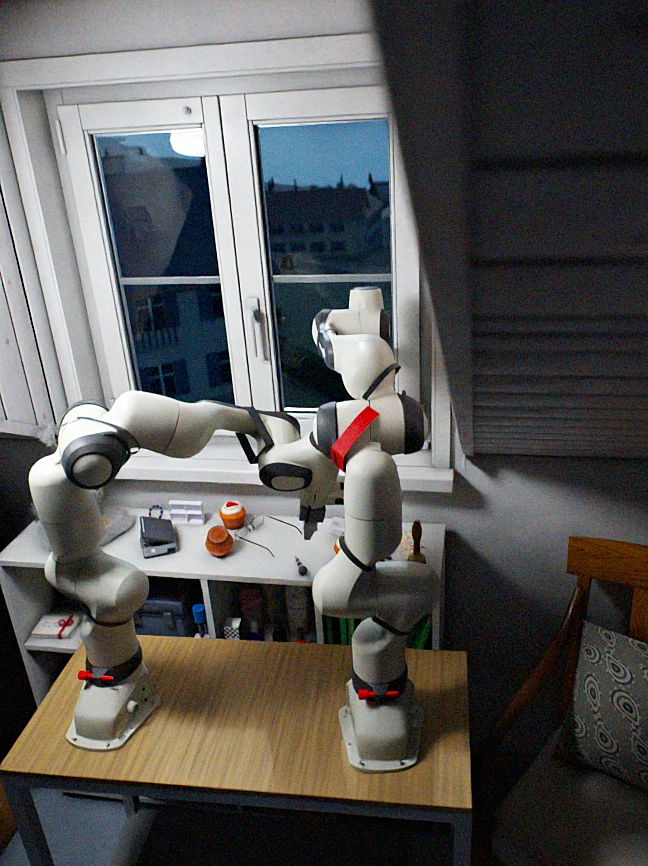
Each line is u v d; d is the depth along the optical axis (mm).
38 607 2188
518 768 2379
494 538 2051
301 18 1594
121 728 1583
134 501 2229
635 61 217
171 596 2035
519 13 199
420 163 273
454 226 333
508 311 504
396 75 218
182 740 1568
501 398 916
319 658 1774
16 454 2237
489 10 198
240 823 1988
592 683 1859
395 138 255
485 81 231
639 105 241
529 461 1933
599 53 214
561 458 1883
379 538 1350
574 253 384
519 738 2343
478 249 385
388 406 1367
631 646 1849
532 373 735
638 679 1799
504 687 2267
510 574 2091
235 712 1631
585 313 501
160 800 2305
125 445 1352
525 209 330
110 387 2203
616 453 1722
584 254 385
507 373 741
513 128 259
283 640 1998
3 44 1733
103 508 2164
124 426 1362
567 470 1924
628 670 1815
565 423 1159
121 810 2335
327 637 1923
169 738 1575
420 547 1937
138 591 1483
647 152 276
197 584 2116
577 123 254
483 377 770
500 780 2358
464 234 343
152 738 1577
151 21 1652
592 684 1859
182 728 1598
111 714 1559
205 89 1796
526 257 394
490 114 251
